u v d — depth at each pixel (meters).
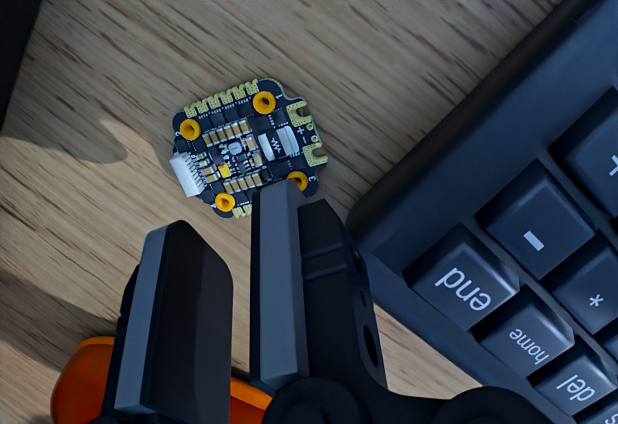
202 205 0.119
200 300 0.082
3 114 0.114
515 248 0.081
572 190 0.080
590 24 0.067
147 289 0.073
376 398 0.051
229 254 0.125
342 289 0.063
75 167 0.121
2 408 0.211
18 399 0.200
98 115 0.111
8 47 0.097
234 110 0.100
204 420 0.069
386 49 0.091
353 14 0.089
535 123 0.076
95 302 0.147
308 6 0.090
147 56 0.101
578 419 0.102
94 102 0.110
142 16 0.096
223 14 0.093
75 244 0.135
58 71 0.107
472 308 0.089
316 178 0.106
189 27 0.096
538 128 0.076
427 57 0.090
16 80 0.110
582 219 0.077
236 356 0.146
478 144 0.079
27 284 0.151
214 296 0.087
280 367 0.054
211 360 0.078
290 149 0.102
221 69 0.100
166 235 0.080
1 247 0.145
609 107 0.068
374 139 0.101
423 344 0.129
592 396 0.095
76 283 0.145
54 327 0.160
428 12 0.086
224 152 0.106
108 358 0.141
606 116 0.068
